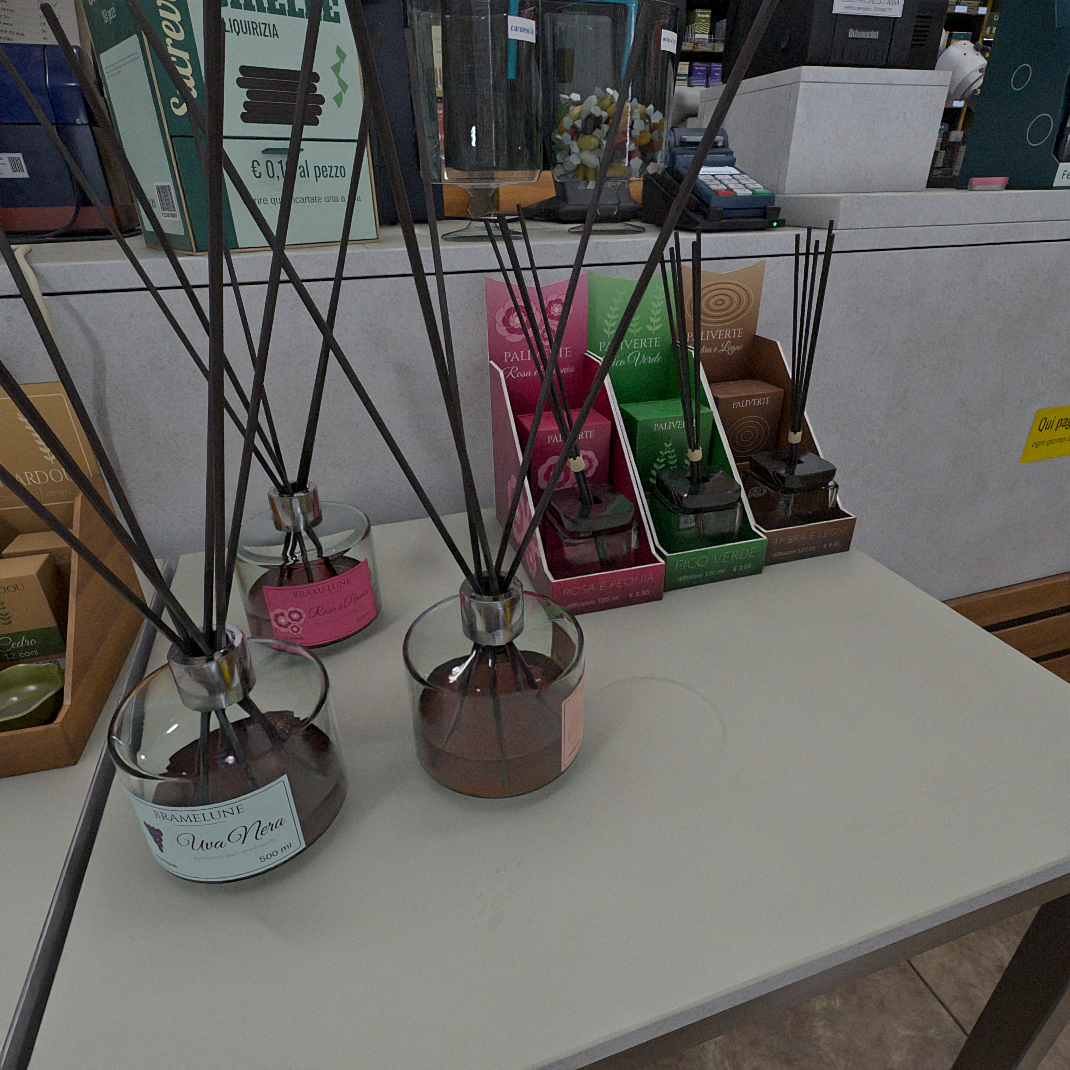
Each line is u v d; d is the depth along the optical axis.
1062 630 1.251
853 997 0.983
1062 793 0.379
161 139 0.557
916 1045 0.927
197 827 0.305
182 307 0.587
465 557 0.629
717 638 0.512
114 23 0.551
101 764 0.412
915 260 0.802
